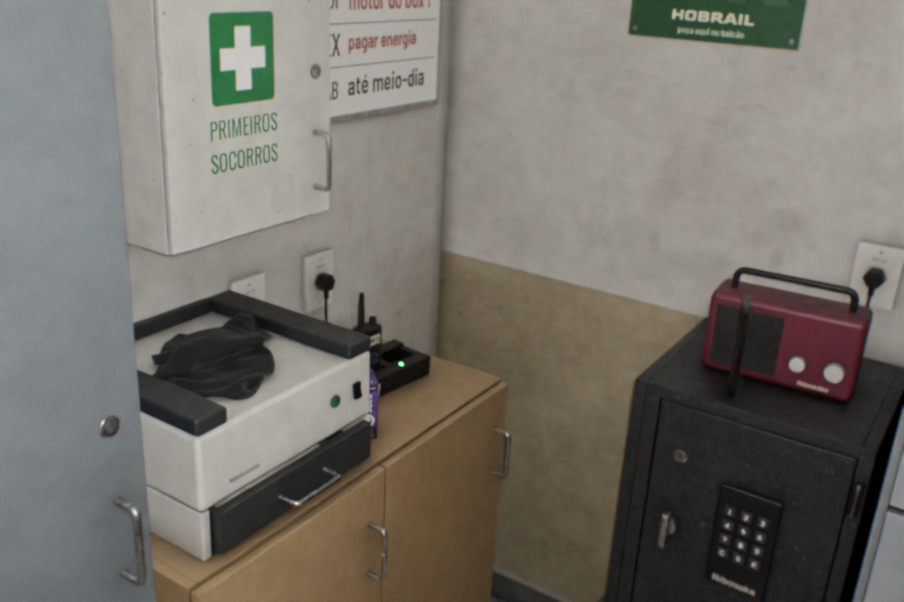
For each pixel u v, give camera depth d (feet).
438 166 7.064
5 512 2.847
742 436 4.940
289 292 5.930
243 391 4.116
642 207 6.313
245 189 4.725
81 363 2.957
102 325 2.991
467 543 5.910
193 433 3.771
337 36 5.671
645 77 6.050
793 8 5.416
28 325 2.759
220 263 5.345
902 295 5.515
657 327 6.494
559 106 6.461
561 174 6.598
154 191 4.364
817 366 5.051
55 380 2.888
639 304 6.525
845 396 5.022
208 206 4.537
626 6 5.992
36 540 2.972
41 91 2.614
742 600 5.214
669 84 5.972
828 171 5.562
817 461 4.741
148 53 4.123
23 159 2.617
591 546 7.352
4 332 2.697
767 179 5.782
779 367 5.161
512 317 7.180
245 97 4.570
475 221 7.135
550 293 6.922
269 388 4.232
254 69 4.576
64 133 2.708
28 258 2.706
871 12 5.198
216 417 3.837
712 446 5.058
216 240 4.638
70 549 3.100
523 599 7.920
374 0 5.887
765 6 5.501
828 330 4.964
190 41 4.201
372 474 4.755
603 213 6.494
